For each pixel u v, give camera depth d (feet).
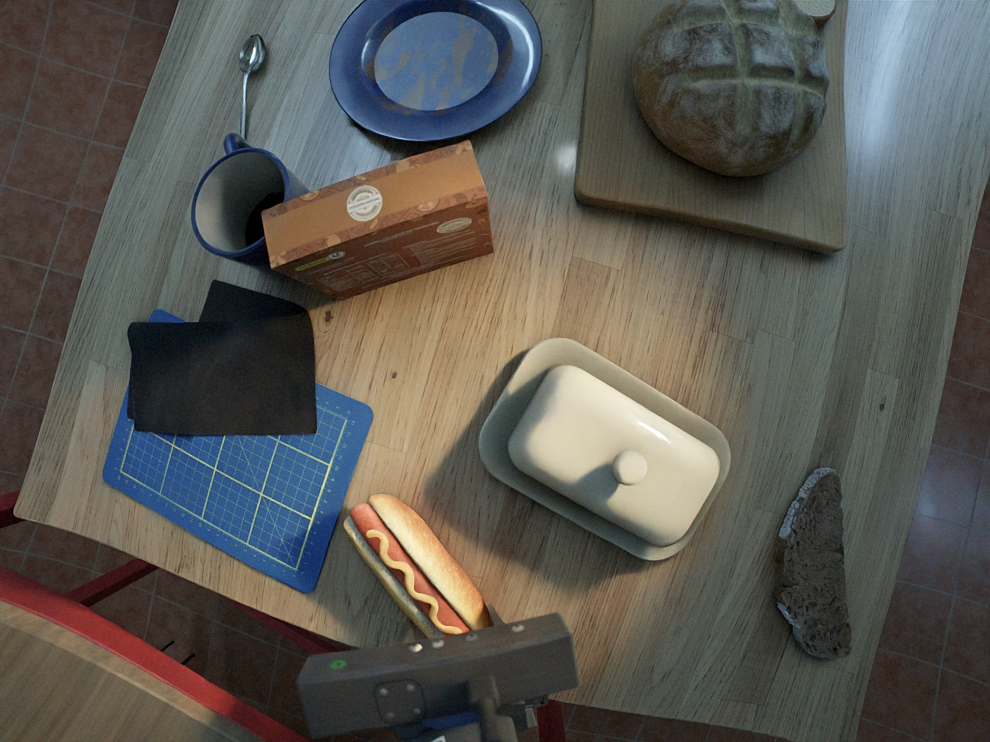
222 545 1.259
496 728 0.502
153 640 3.706
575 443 1.079
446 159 0.878
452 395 1.283
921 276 1.294
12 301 3.819
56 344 3.803
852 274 1.294
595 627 1.260
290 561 1.258
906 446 1.275
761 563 1.265
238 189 1.116
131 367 1.273
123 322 1.292
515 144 1.307
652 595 1.263
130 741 1.375
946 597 3.710
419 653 0.651
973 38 1.321
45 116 3.882
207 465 1.267
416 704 0.610
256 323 1.239
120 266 1.298
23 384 3.790
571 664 0.643
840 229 1.226
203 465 1.267
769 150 1.063
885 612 1.257
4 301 3.819
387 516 1.132
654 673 1.254
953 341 3.794
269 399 1.270
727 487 1.273
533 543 1.269
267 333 1.246
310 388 1.270
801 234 1.225
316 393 1.274
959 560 3.722
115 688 1.381
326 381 1.285
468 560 1.268
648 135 1.234
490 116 1.246
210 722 1.388
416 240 1.005
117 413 1.282
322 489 1.265
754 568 1.264
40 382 3.791
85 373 1.286
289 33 1.324
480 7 1.275
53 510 1.271
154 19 3.916
